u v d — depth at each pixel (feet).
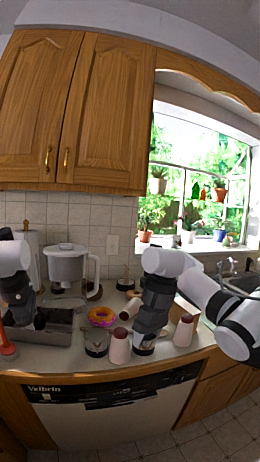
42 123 1.719
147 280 1.507
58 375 1.164
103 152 1.974
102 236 3.166
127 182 2.110
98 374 1.258
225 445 1.767
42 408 1.221
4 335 1.187
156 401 1.661
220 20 1.681
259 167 4.411
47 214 2.824
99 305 2.418
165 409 1.771
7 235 1.166
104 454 1.725
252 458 1.276
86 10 1.413
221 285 1.051
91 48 1.641
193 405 1.977
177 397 1.769
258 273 3.964
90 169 1.959
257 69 2.449
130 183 2.122
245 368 2.226
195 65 2.162
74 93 1.730
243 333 0.723
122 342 1.395
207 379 1.880
